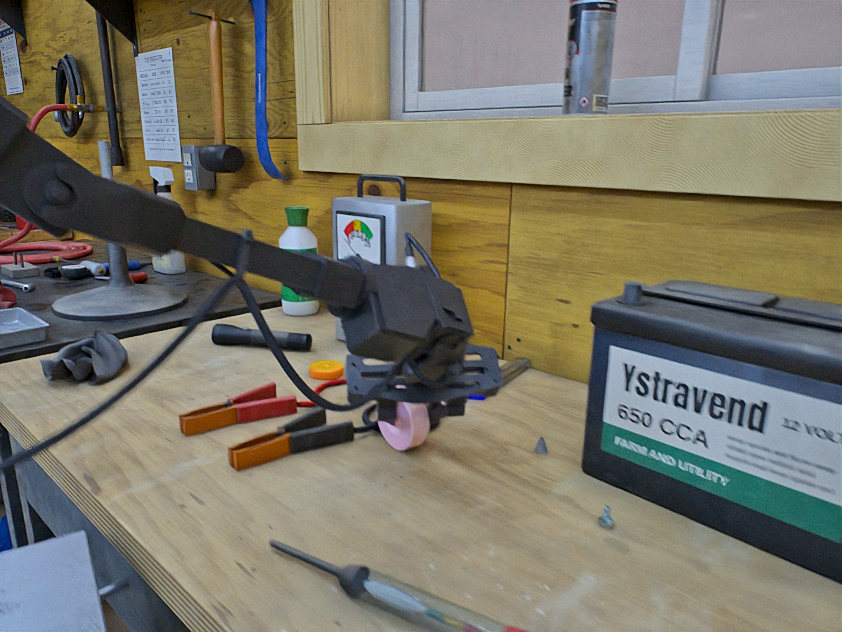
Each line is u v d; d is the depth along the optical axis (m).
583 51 0.852
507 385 0.890
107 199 0.288
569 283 0.903
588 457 0.643
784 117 0.664
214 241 0.356
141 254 1.930
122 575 0.653
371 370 0.594
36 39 2.214
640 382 0.584
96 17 1.747
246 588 0.479
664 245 0.797
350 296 0.422
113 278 1.278
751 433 0.518
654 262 0.810
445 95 1.191
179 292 1.350
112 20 1.643
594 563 0.512
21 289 1.433
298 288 0.420
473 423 0.767
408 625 0.444
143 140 1.774
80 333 1.110
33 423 0.755
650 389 0.578
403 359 0.483
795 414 0.491
